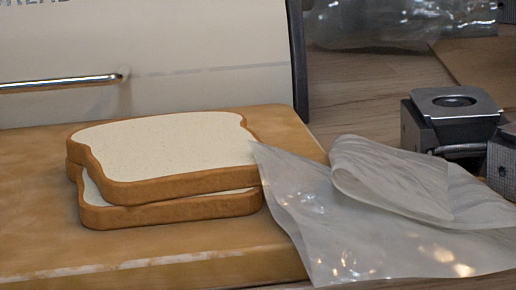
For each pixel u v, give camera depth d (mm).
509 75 970
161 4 862
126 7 858
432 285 636
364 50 1078
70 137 721
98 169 664
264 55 870
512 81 953
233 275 621
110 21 854
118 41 854
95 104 856
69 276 604
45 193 706
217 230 643
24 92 810
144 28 857
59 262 612
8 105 845
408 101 809
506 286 644
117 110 859
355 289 629
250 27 868
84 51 851
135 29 856
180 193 653
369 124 876
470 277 639
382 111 905
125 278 610
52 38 847
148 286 614
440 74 994
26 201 695
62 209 681
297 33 869
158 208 650
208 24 864
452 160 788
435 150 757
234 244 624
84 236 643
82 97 853
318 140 847
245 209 659
